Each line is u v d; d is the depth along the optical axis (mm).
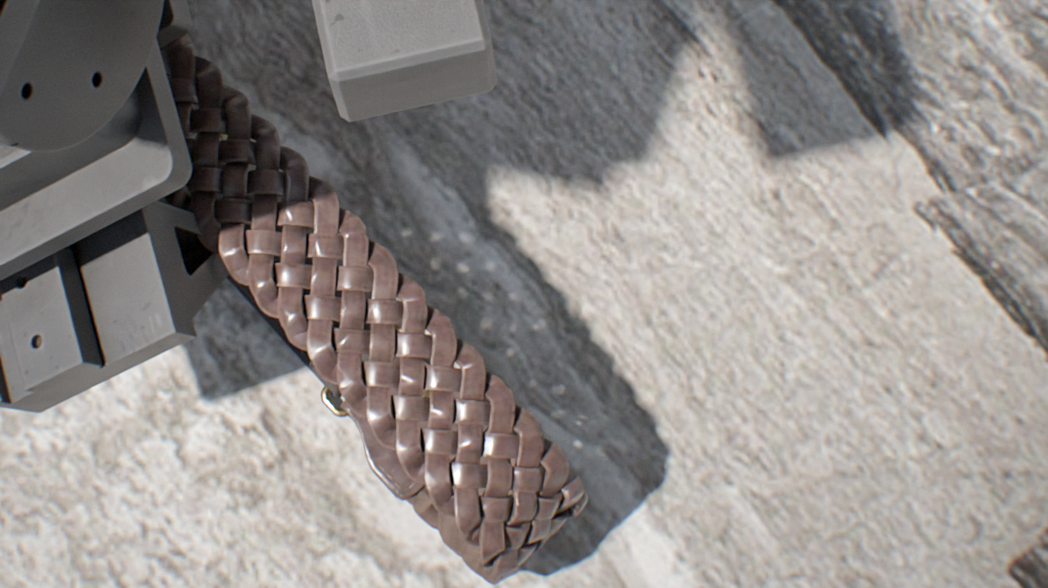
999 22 702
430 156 693
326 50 505
